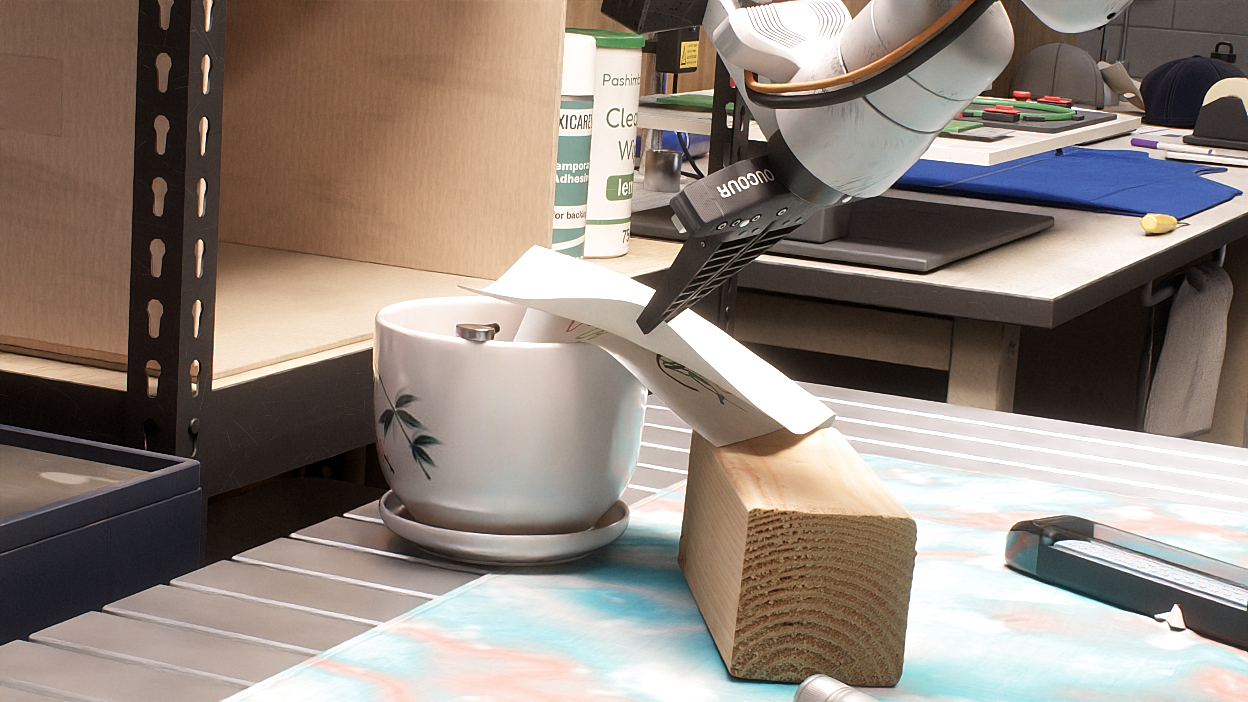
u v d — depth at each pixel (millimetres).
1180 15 10103
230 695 1198
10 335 1677
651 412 1902
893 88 1213
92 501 1410
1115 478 1786
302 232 2159
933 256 2398
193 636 1285
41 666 1223
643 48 2960
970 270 2433
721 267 1348
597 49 2238
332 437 1750
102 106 1621
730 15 1261
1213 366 3202
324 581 1398
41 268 1659
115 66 1612
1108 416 3622
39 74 1638
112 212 1629
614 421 1438
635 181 2957
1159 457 1865
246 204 2179
